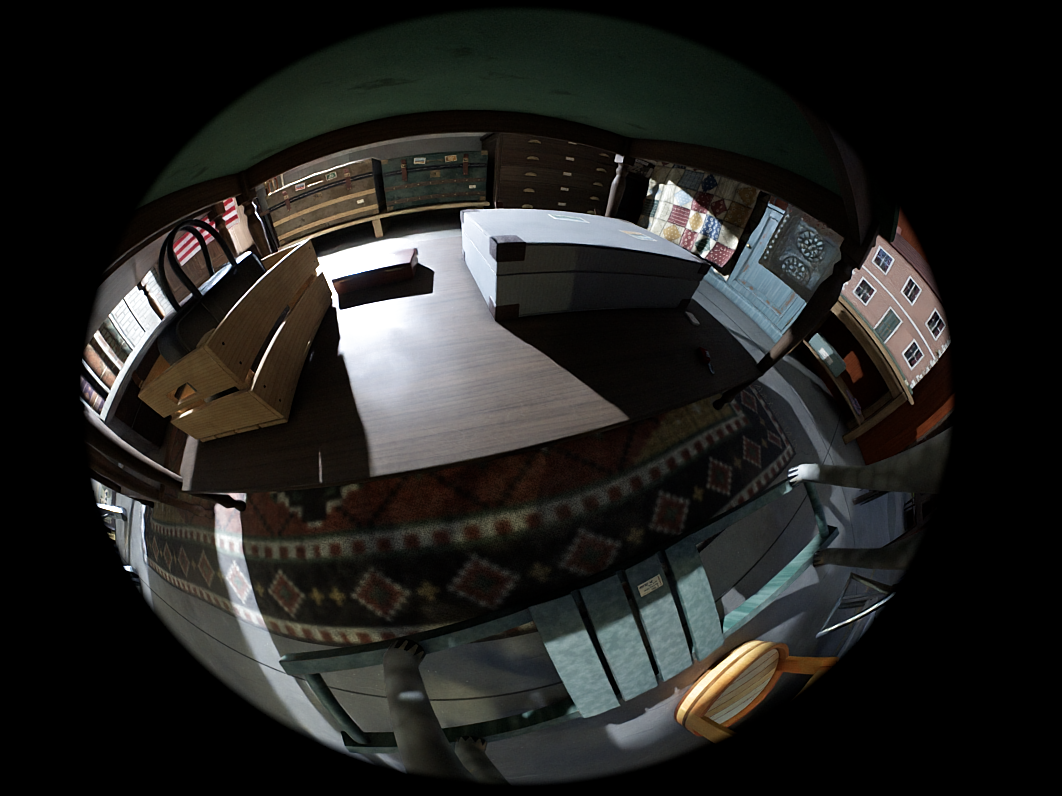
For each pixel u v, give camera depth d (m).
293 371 0.272
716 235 0.444
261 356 0.262
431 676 0.168
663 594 0.250
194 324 0.113
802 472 0.250
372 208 1.106
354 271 0.426
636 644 0.192
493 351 0.352
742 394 0.613
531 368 0.337
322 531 0.316
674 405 0.318
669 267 0.380
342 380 0.302
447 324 0.385
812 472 0.218
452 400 0.296
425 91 0.130
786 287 0.726
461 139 1.110
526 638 0.246
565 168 1.149
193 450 0.174
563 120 0.341
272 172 0.199
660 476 0.442
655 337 0.413
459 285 0.469
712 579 0.292
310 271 0.313
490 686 0.165
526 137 0.880
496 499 0.403
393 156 1.077
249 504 0.297
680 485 0.429
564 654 0.188
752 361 0.421
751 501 0.311
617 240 0.351
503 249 0.282
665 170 0.454
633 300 0.445
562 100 0.198
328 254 1.179
